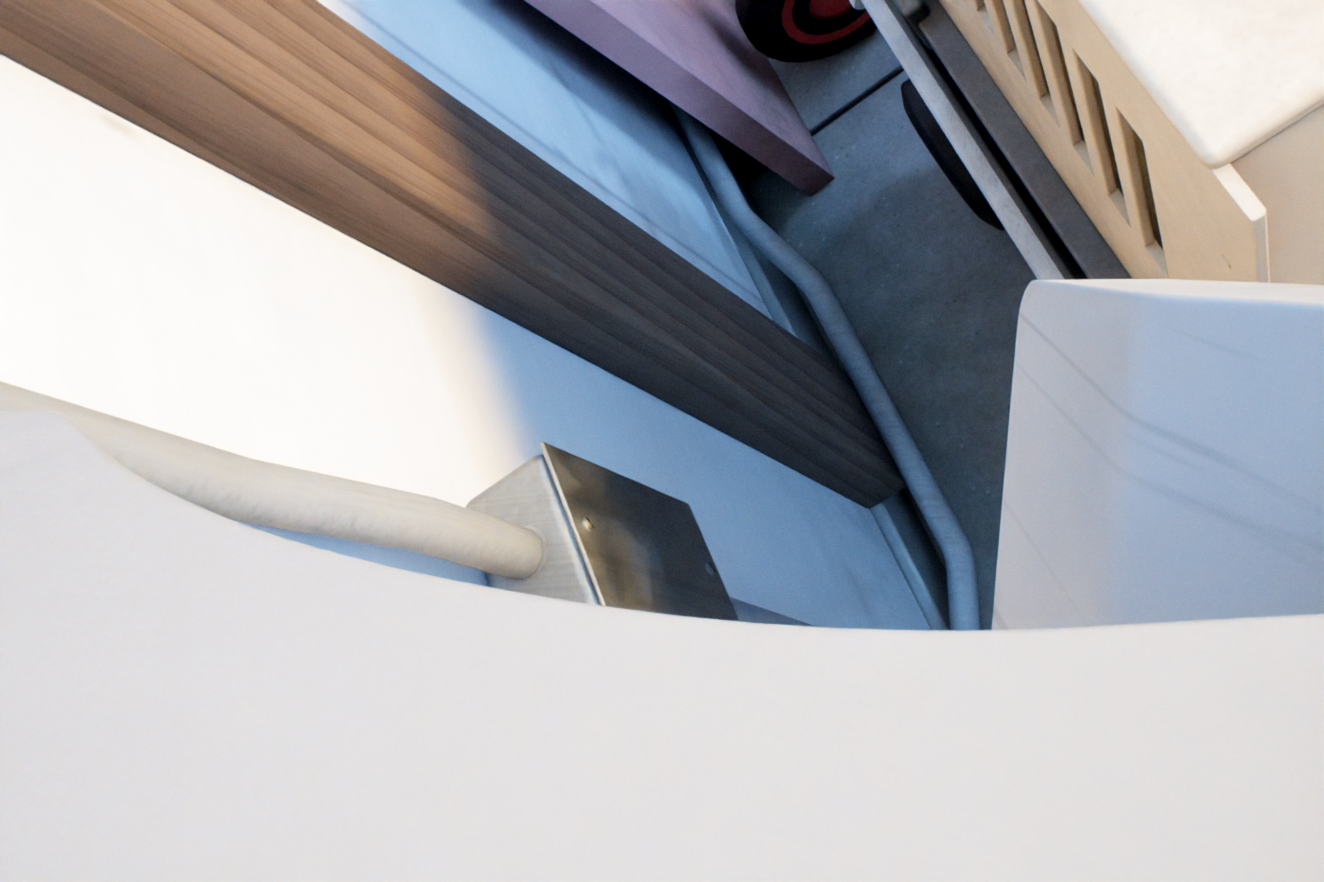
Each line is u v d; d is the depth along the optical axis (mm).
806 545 966
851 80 1389
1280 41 347
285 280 594
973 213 1283
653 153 1239
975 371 1239
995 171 781
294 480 472
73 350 460
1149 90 361
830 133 1384
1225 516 91
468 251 702
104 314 484
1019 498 123
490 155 761
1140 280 115
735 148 1437
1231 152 348
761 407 943
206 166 595
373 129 651
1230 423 90
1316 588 86
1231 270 390
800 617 875
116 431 417
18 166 493
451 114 748
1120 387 99
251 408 521
